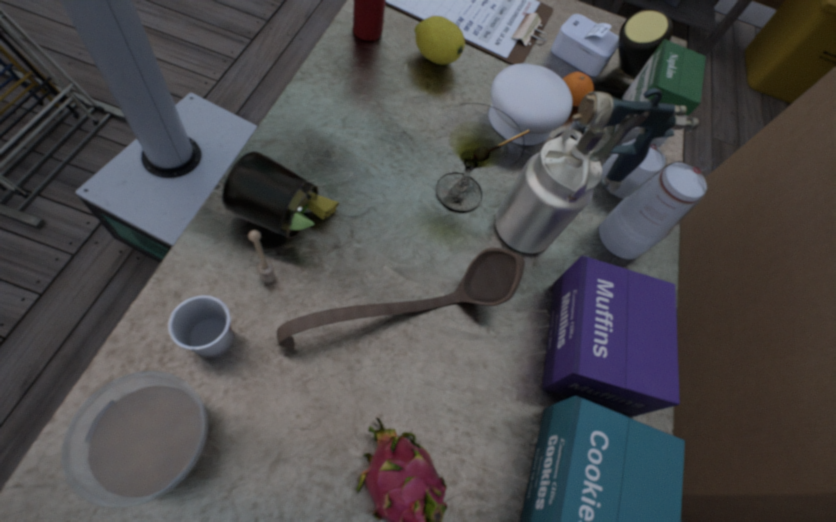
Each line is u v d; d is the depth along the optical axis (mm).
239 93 1831
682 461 481
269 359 540
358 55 802
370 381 548
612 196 751
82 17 856
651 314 558
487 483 519
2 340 1284
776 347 943
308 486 487
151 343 526
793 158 1063
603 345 528
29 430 1196
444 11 893
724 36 2639
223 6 2045
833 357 817
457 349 585
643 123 492
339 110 736
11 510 437
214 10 2023
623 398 537
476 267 611
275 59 1950
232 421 503
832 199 924
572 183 543
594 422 484
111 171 1241
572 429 477
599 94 466
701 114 2273
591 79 881
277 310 569
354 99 752
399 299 603
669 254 716
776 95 2426
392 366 561
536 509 477
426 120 758
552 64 882
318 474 494
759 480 883
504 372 582
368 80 778
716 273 1199
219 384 518
